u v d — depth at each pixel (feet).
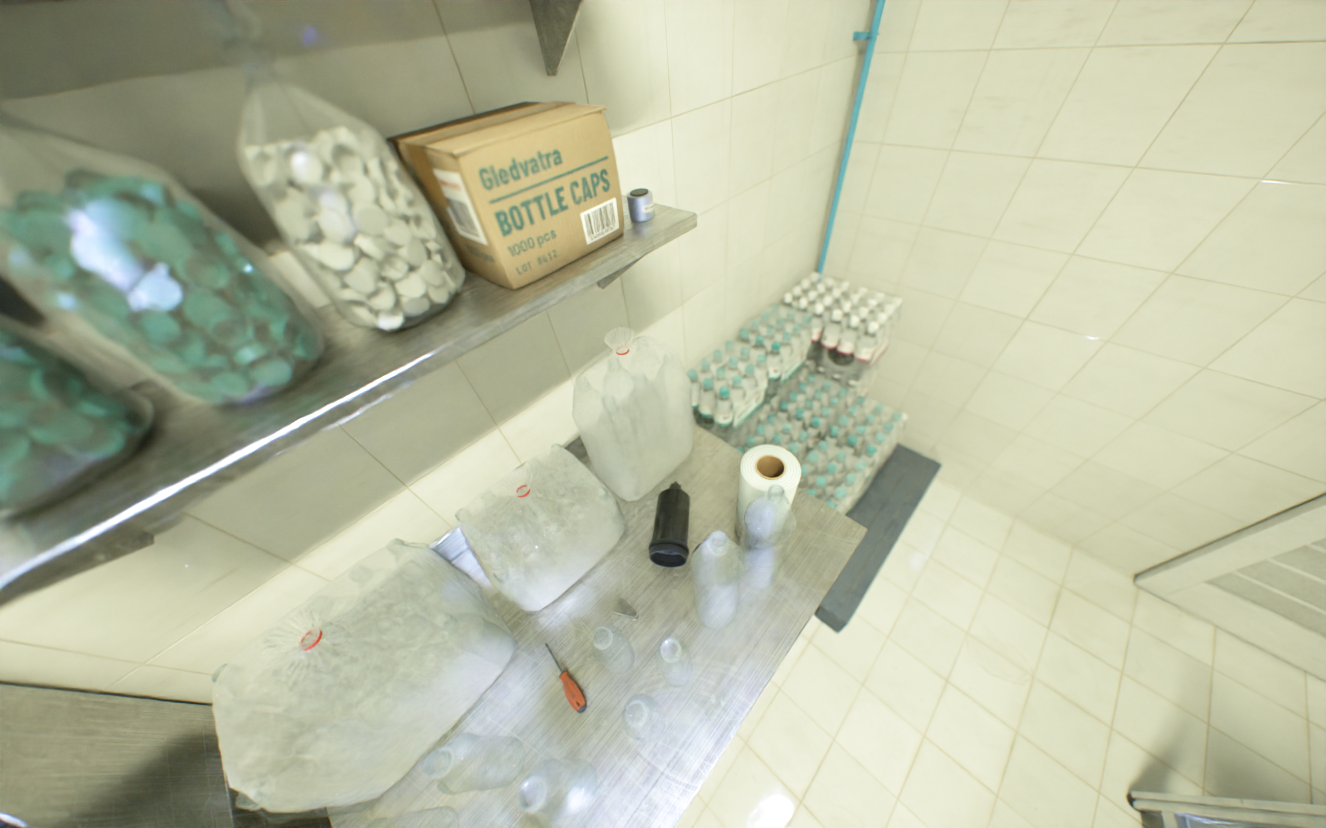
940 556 5.185
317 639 1.738
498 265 1.542
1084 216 3.331
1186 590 4.358
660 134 2.538
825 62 3.404
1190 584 4.294
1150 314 3.405
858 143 4.132
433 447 2.430
